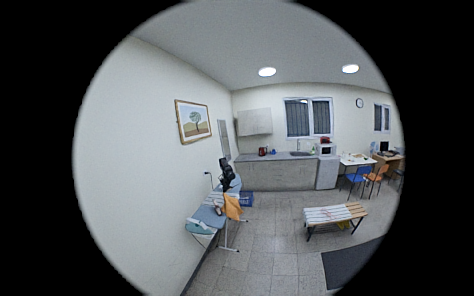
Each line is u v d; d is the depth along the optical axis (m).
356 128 1.896
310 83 1.976
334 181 1.994
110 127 0.386
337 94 1.826
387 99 1.138
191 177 1.181
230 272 0.941
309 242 1.130
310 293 0.468
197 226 0.791
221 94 2.042
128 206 0.476
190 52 0.831
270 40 0.770
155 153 0.751
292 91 2.187
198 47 0.782
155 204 0.697
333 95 1.876
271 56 1.109
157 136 0.768
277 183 2.472
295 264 0.890
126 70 0.389
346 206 1.069
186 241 0.930
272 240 1.348
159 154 0.790
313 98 2.087
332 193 1.951
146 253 0.479
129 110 0.502
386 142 1.425
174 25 0.395
